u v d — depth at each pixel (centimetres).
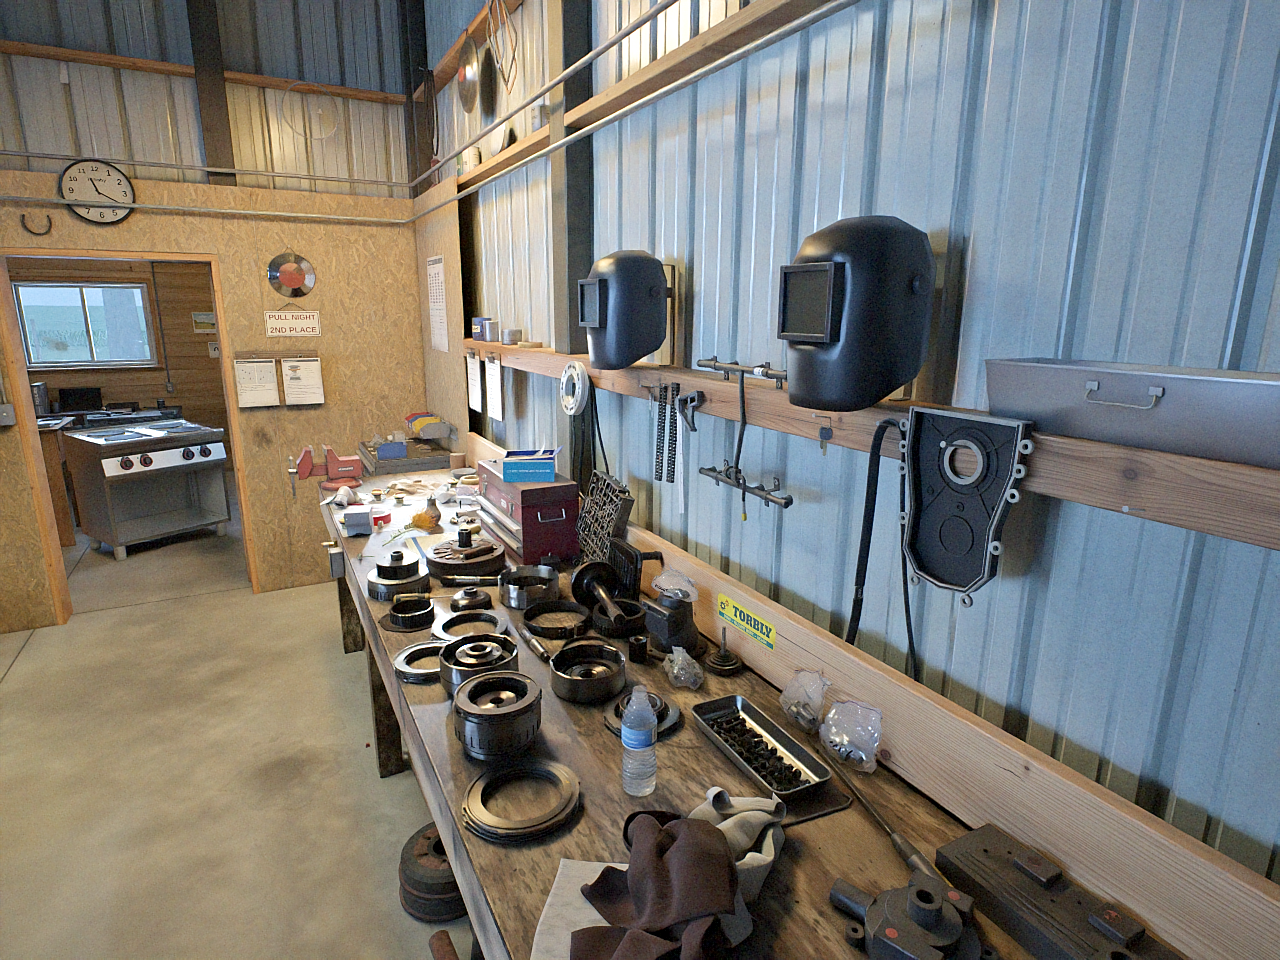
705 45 172.8
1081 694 117.8
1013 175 118.7
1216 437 86.6
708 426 207.3
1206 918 92.1
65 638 394.4
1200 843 94.5
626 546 211.5
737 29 162.0
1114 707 113.6
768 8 152.0
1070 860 107.7
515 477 250.5
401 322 464.0
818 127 156.5
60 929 211.3
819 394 126.3
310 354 441.7
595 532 240.4
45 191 369.0
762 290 179.3
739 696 159.2
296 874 232.2
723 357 197.1
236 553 530.5
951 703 127.7
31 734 306.6
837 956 99.4
